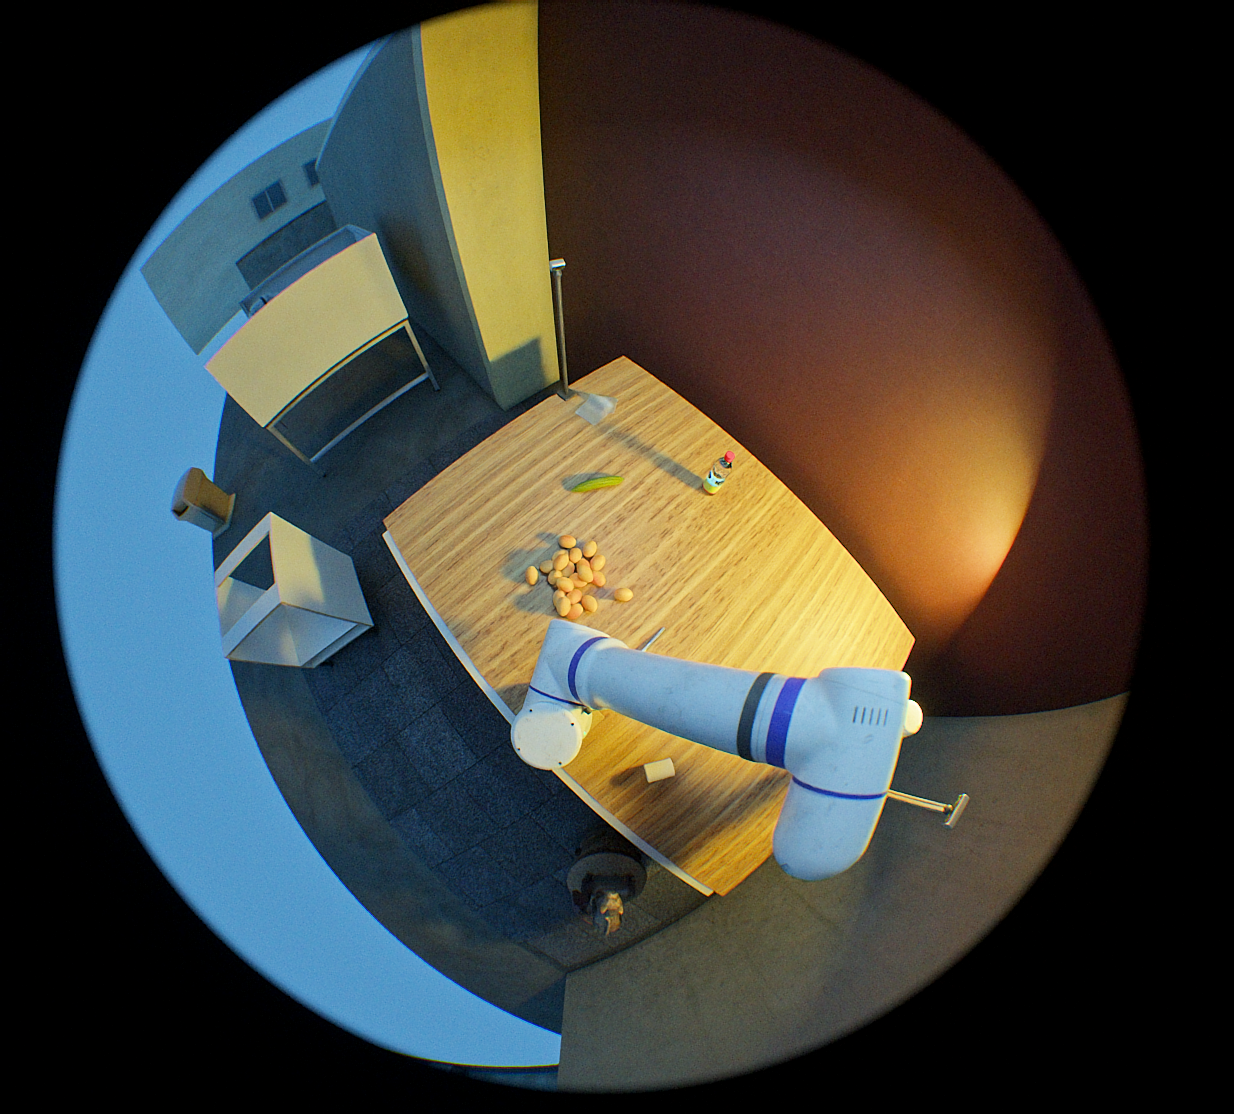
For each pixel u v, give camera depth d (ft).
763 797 2.593
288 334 3.476
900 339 1.747
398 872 3.590
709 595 3.382
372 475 6.683
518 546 3.515
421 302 6.872
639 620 3.277
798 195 1.435
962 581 2.320
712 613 3.315
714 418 4.619
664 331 4.136
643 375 4.486
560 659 2.169
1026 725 1.258
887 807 2.824
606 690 1.819
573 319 5.516
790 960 1.307
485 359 5.942
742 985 1.230
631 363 4.577
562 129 2.012
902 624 3.257
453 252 3.619
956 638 2.629
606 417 4.165
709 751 2.810
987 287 0.664
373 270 3.862
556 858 4.113
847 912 1.562
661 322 4.046
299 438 7.180
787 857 0.719
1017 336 0.657
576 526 3.614
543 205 3.528
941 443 1.951
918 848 1.623
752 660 3.142
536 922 3.438
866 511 3.280
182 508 4.256
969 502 1.912
